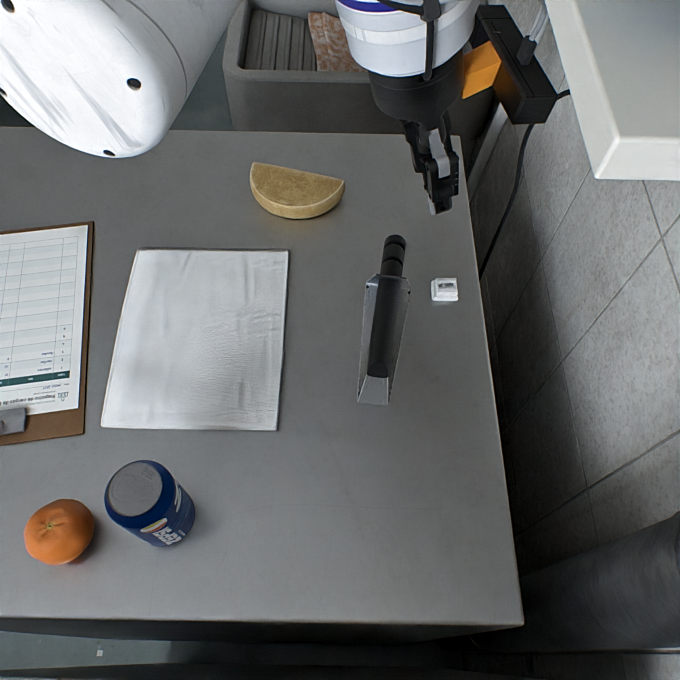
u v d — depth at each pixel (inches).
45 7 9.52
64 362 27.33
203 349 27.35
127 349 27.33
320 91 48.27
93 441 25.63
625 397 27.33
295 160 34.19
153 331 27.79
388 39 15.17
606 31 8.89
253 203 32.52
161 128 11.49
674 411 23.43
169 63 10.78
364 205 32.55
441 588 22.86
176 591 22.69
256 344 27.47
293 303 29.30
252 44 52.36
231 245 31.05
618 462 27.87
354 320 28.85
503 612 22.46
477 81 18.30
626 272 27.47
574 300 33.29
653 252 25.20
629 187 27.32
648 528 18.82
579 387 32.39
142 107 10.88
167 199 32.58
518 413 42.72
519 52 17.54
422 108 17.61
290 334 28.42
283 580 22.93
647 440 25.37
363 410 26.51
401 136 35.28
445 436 25.94
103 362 27.54
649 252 25.58
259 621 22.29
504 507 24.43
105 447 25.50
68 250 30.55
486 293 52.13
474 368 27.62
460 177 33.68
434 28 14.94
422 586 22.88
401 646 58.78
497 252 48.97
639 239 26.36
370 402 26.40
